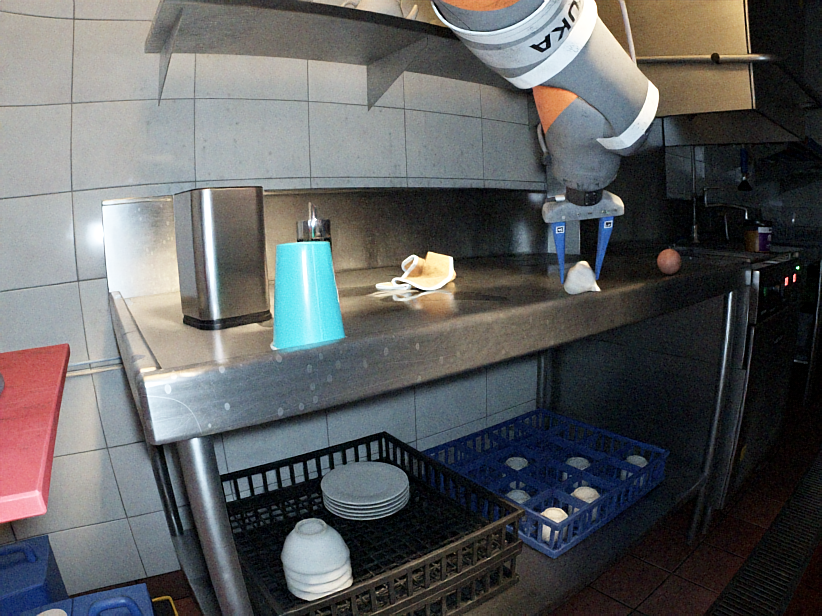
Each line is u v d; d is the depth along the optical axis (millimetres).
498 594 921
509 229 1677
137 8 964
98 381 1046
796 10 1291
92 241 1005
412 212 1450
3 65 825
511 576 934
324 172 1316
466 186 1594
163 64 948
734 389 1249
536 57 447
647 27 1290
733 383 1251
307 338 541
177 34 904
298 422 1365
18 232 899
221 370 434
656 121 1902
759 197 3313
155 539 1153
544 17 399
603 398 1657
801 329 2406
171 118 1069
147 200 1023
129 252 1031
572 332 706
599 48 459
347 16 948
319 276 543
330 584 792
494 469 1447
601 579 1263
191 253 663
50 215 938
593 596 1195
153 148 1057
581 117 563
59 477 998
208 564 485
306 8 895
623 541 1046
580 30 429
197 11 807
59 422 994
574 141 599
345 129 1333
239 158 1181
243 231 684
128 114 1007
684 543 1351
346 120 1330
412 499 1136
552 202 741
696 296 949
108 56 951
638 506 1183
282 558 809
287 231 1245
